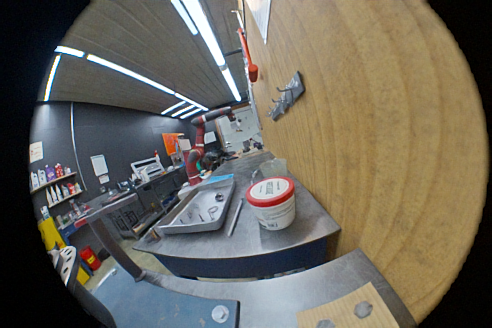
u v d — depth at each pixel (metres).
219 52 0.763
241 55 2.094
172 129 4.053
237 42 1.646
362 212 0.105
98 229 0.063
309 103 0.177
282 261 0.205
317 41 0.092
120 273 0.078
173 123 4.167
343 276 0.081
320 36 0.083
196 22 0.391
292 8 0.088
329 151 0.162
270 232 0.200
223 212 0.274
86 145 0.868
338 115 0.118
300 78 0.165
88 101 0.786
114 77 0.936
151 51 1.025
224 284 0.110
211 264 0.206
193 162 1.135
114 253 0.071
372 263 0.076
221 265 0.206
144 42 0.795
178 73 1.932
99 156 1.175
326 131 0.155
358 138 0.097
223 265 0.206
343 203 0.147
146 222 1.430
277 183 0.234
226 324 0.050
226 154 3.790
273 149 0.897
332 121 0.134
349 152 0.117
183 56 1.519
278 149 0.658
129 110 2.046
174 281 0.107
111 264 0.534
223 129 5.249
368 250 0.088
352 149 0.110
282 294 0.086
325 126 0.154
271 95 0.429
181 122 4.790
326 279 0.087
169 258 0.208
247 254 0.160
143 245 0.186
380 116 0.064
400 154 0.053
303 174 0.322
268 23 0.177
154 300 0.059
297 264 0.211
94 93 0.800
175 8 0.556
